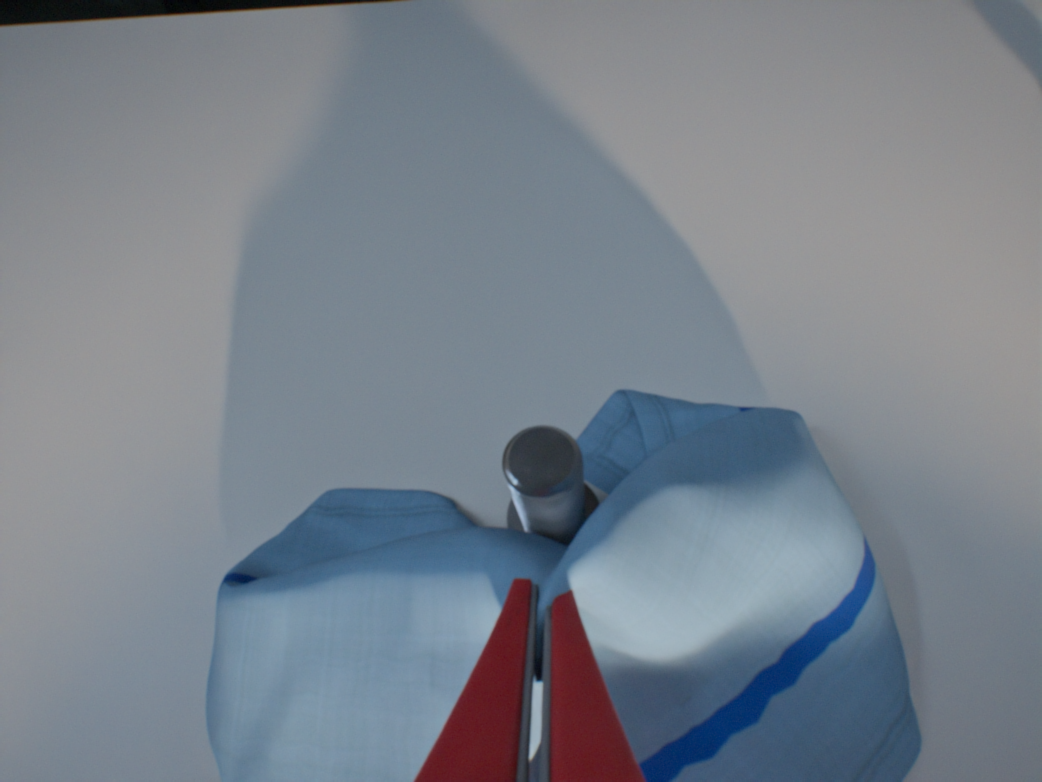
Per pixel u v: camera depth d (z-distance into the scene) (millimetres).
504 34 376
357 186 305
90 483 221
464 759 66
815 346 208
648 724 137
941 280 216
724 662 139
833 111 282
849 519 147
